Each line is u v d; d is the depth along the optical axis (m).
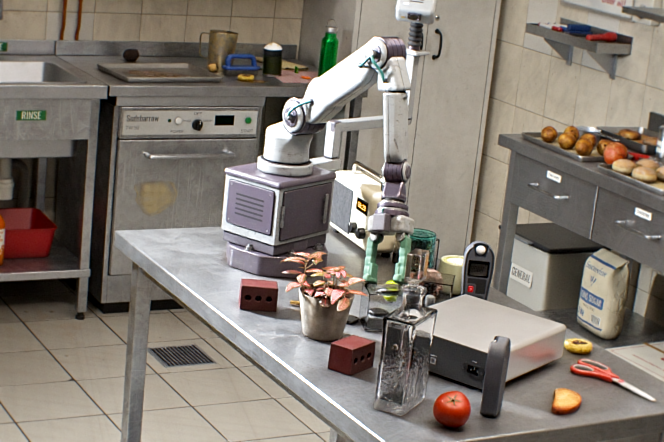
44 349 5.242
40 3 5.810
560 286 5.604
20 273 5.409
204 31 6.178
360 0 5.964
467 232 6.535
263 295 3.052
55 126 5.303
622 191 4.637
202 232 3.590
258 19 6.280
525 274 5.672
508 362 2.638
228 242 3.372
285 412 4.916
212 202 5.688
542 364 2.872
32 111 5.245
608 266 5.184
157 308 5.783
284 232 3.279
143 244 3.439
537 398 2.731
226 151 5.656
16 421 4.602
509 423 2.599
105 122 5.499
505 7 6.336
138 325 3.544
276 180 3.249
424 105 6.246
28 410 4.697
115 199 5.496
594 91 5.835
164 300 5.788
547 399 2.731
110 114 5.450
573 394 2.735
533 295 5.641
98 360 5.194
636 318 5.505
